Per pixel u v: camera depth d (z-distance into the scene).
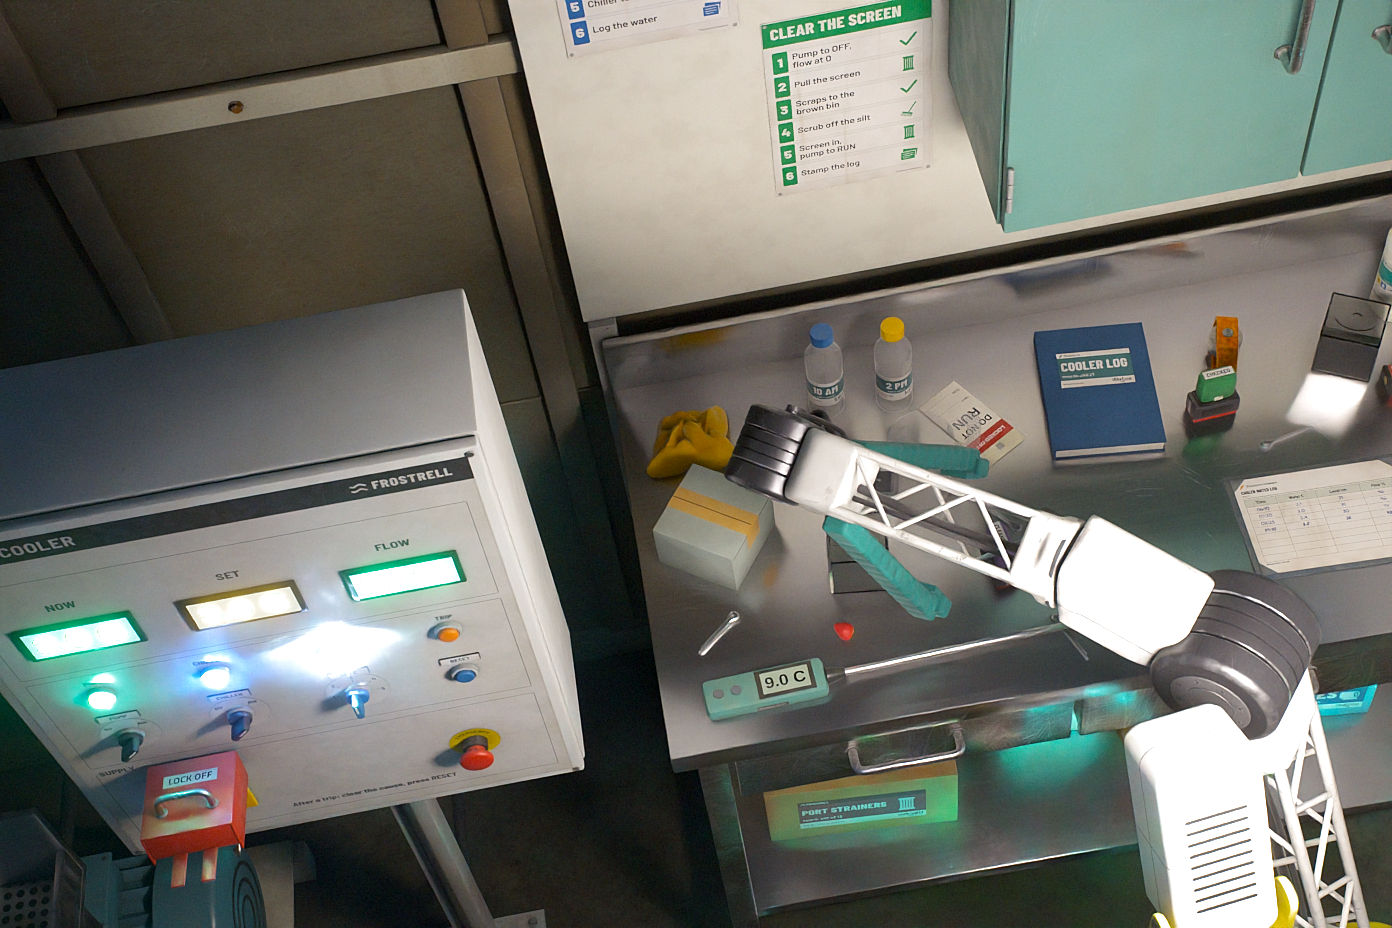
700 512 2.540
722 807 2.619
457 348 1.869
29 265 2.521
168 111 2.321
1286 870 2.120
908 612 2.374
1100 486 2.592
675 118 2.414
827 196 2.568
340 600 1.973
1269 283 2.761
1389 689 3.124
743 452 2.034
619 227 2.556
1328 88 2.144
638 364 2.735
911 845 3.052
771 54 2.352
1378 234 2.748
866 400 2.718
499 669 2.128
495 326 2.745
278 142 2.411
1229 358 2.644
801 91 2.408
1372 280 2.744
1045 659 2.450
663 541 2.541
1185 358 2.701
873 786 2.949
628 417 2.746
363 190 2.496
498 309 2.717
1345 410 2.622
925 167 2.550
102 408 1.872
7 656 1.964
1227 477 2.580
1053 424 2.633
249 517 1.837
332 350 1.884
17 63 2.238
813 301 2.704
